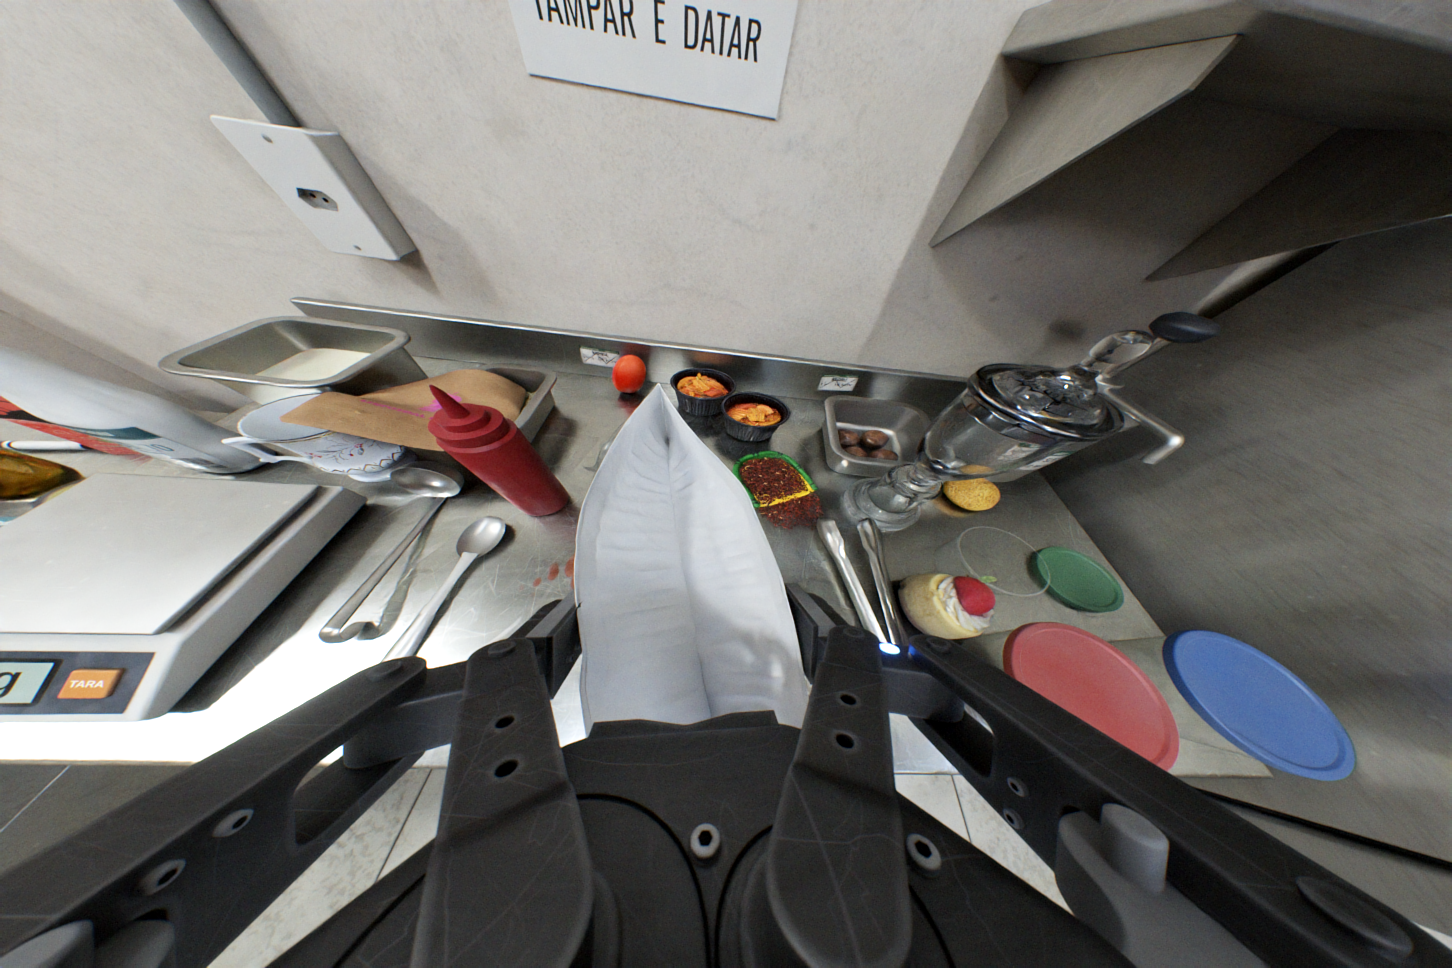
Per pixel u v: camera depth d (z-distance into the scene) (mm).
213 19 242
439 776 760
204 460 328
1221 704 254
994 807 57
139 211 373
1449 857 238
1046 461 434
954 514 445
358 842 684
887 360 523
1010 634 276
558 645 84
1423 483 266
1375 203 256
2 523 400
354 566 308
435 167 326
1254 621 334
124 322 518
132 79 281
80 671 213
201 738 224
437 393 210
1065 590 379
